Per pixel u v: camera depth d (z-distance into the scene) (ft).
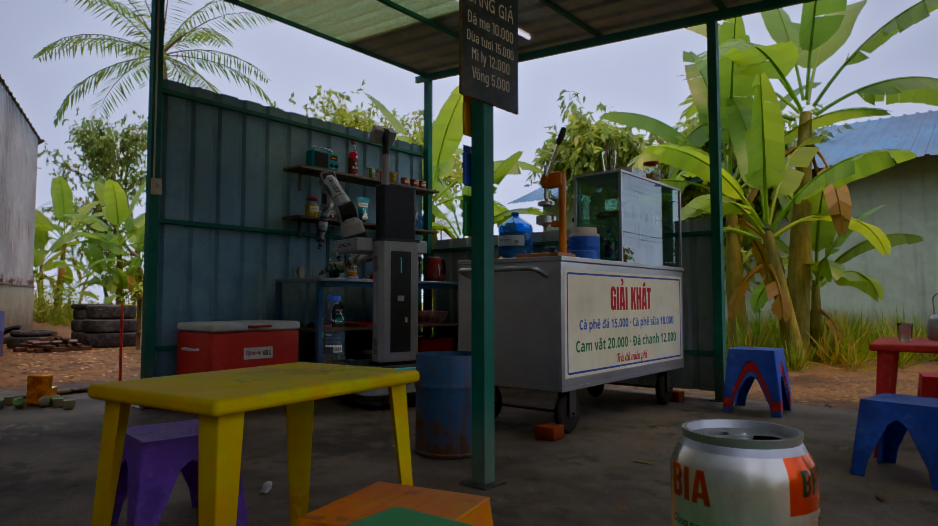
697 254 14.511
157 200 13.267
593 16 15.187
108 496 4.531
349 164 16.885
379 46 17.908
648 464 8.501
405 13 15.268
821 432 10.555
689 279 14.647
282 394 4.277
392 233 13.143
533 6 14.921
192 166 14.158
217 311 14.442
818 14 22.270
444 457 8.749
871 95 22.971
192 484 6.710
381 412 12.454
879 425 7.854
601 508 6.705
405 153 19.192
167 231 13.646
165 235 13.611
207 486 3.950
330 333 5.334
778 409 11.912
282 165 15.892
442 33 16.754
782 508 0.941
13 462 8.619
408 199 13.408
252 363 12.986
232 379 4.876
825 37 22.446
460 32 7.402
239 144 15.097
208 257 14.325
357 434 10.411
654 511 6.609
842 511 6.607
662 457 8.880
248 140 15.200
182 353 13.006
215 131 14.647
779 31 23.905
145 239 13.188
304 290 16.335
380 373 5.273
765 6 13.630
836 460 8.710
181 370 13.000
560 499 7.008
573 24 15.814
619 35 15.752
